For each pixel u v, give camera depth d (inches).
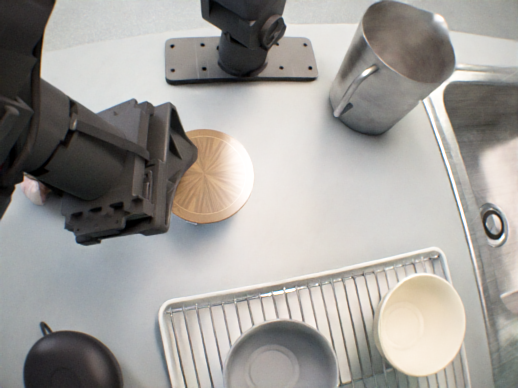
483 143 30.79
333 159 20.17
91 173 9.88
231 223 18.40
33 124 7.33
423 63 18.76
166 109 11.93
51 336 12.82
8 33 5.23
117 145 9.95
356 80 15.62
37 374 12.05
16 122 6.54
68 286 16.34
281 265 18.24
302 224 18.94
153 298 16.89
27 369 12.18
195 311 16.89
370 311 18.14
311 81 21.31
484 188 29.50
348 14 69.86
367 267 18.23
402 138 21.29
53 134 8.50
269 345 15.62
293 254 18.47
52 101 8.39
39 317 15.69
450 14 76.15
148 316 16.63
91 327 16.04
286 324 14.48
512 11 82.90
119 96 19.24
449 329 15.90
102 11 61.57
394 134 21.26
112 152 10.24
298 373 15.47
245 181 16.36
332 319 17.75
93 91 19.09
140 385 15.71
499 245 28.24
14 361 14.87
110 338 16.06
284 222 18.83
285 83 20.99
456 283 19.45
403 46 19.15
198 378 15.10
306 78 20.96
